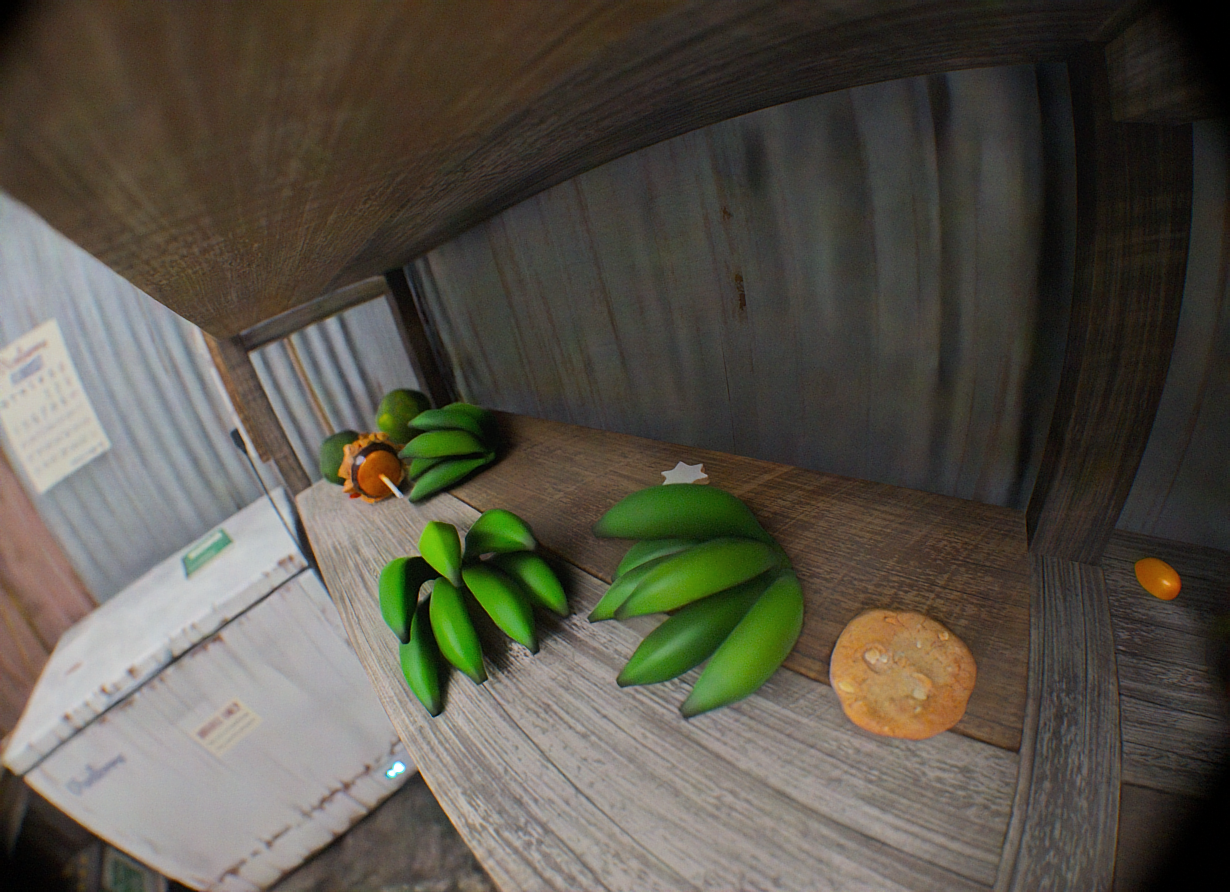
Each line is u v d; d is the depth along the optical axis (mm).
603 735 213
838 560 275
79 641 565
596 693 240
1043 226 169
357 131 126
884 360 310
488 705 247
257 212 153
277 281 339
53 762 309
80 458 712
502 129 188
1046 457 204
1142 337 115
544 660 273
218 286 237
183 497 974
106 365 766
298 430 1250
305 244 259
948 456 297
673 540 295
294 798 727
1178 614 104
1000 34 95
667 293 423
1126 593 139
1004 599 189
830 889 108
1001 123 158
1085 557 176
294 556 747
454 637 257
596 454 526
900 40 122
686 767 184
